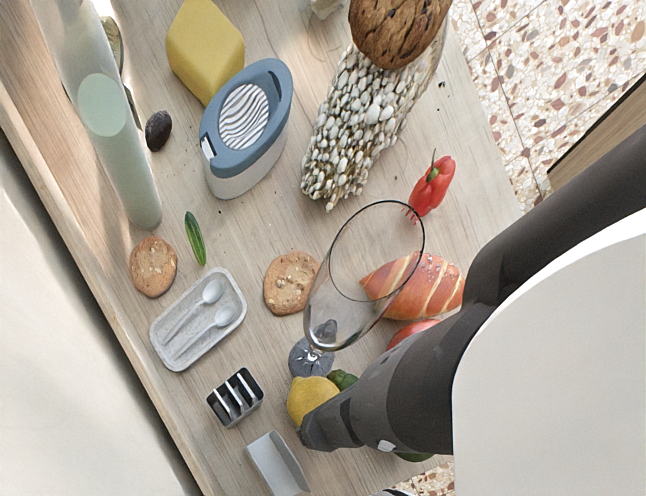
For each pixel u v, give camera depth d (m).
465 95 0.252
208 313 0.339
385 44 0.200
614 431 0.052
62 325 0.217
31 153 0.281
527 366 0.064
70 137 0.331
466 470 0.087
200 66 0.269
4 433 0.107
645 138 0.059
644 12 0.745
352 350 0.317
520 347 0.065
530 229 0.080
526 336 0.063
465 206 0.269
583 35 0.776
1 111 0.262
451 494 1.114
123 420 0.242
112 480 0.170
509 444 0.072
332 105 0.236
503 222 0.265
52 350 0.180
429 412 0.111
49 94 0.325
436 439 0.117
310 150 0.266
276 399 0.348
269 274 0.309
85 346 0.244
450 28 0.244
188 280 0.339
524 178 0.866
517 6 0.790
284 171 0.293
